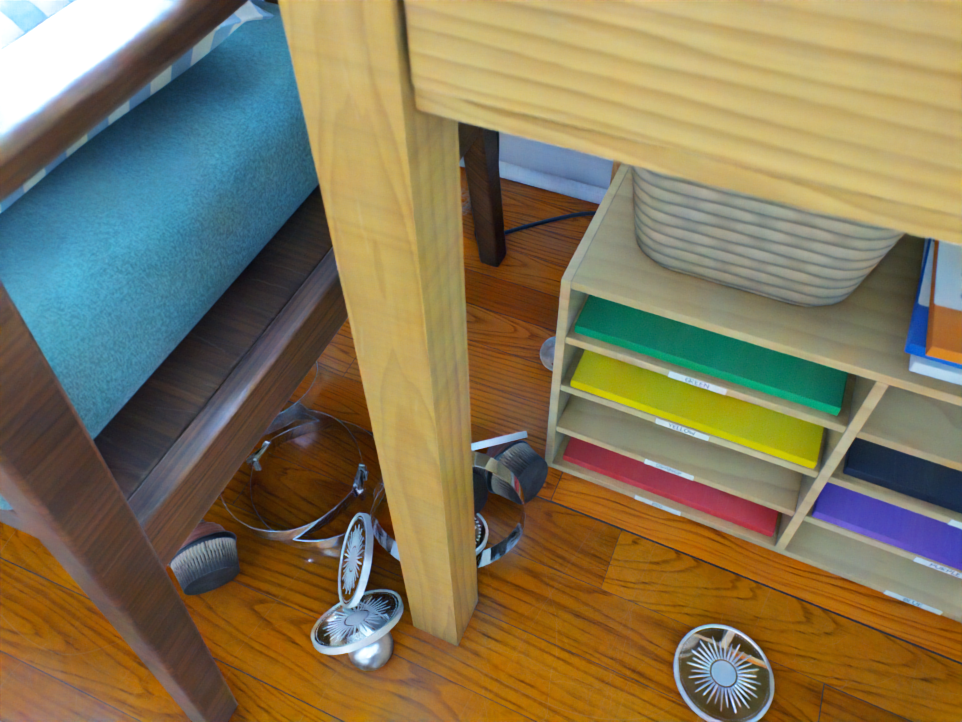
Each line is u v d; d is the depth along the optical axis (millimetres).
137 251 554
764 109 258
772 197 286
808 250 586
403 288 399
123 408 596
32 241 550
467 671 767
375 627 739
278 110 654
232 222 624
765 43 243
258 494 888
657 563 832
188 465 559
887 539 751
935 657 774
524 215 1170
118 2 422
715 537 849
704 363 693
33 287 523
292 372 649
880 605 804
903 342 625
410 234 366
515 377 984
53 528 451
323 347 687
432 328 426
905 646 780
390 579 824
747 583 818
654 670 766
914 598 799
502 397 965
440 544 617
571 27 264
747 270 629
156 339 584
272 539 832
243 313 654
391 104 315
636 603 806
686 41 252
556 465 896
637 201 633
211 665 674
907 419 668
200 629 796
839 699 750
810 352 620
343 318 706
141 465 566
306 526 821
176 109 644
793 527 794
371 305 421
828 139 256
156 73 415
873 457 717
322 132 342
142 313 561
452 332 460
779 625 792
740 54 248
